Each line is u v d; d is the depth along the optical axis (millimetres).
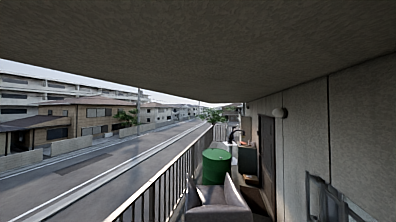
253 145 2525
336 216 665
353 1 201
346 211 489
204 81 810
